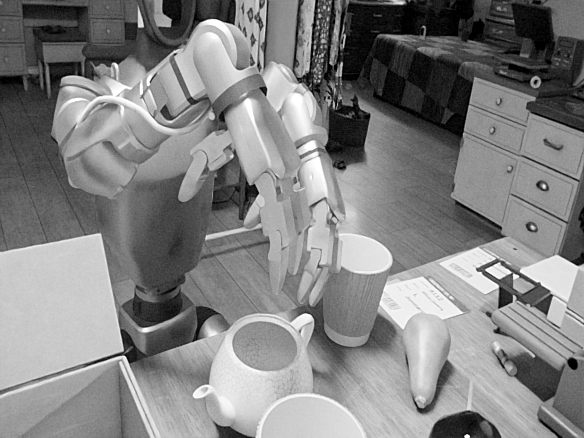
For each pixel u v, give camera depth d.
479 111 3.397
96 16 4.946
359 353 0.751
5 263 0.485
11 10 4.541
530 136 3.004
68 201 3.123
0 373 0.458
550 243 2.981
